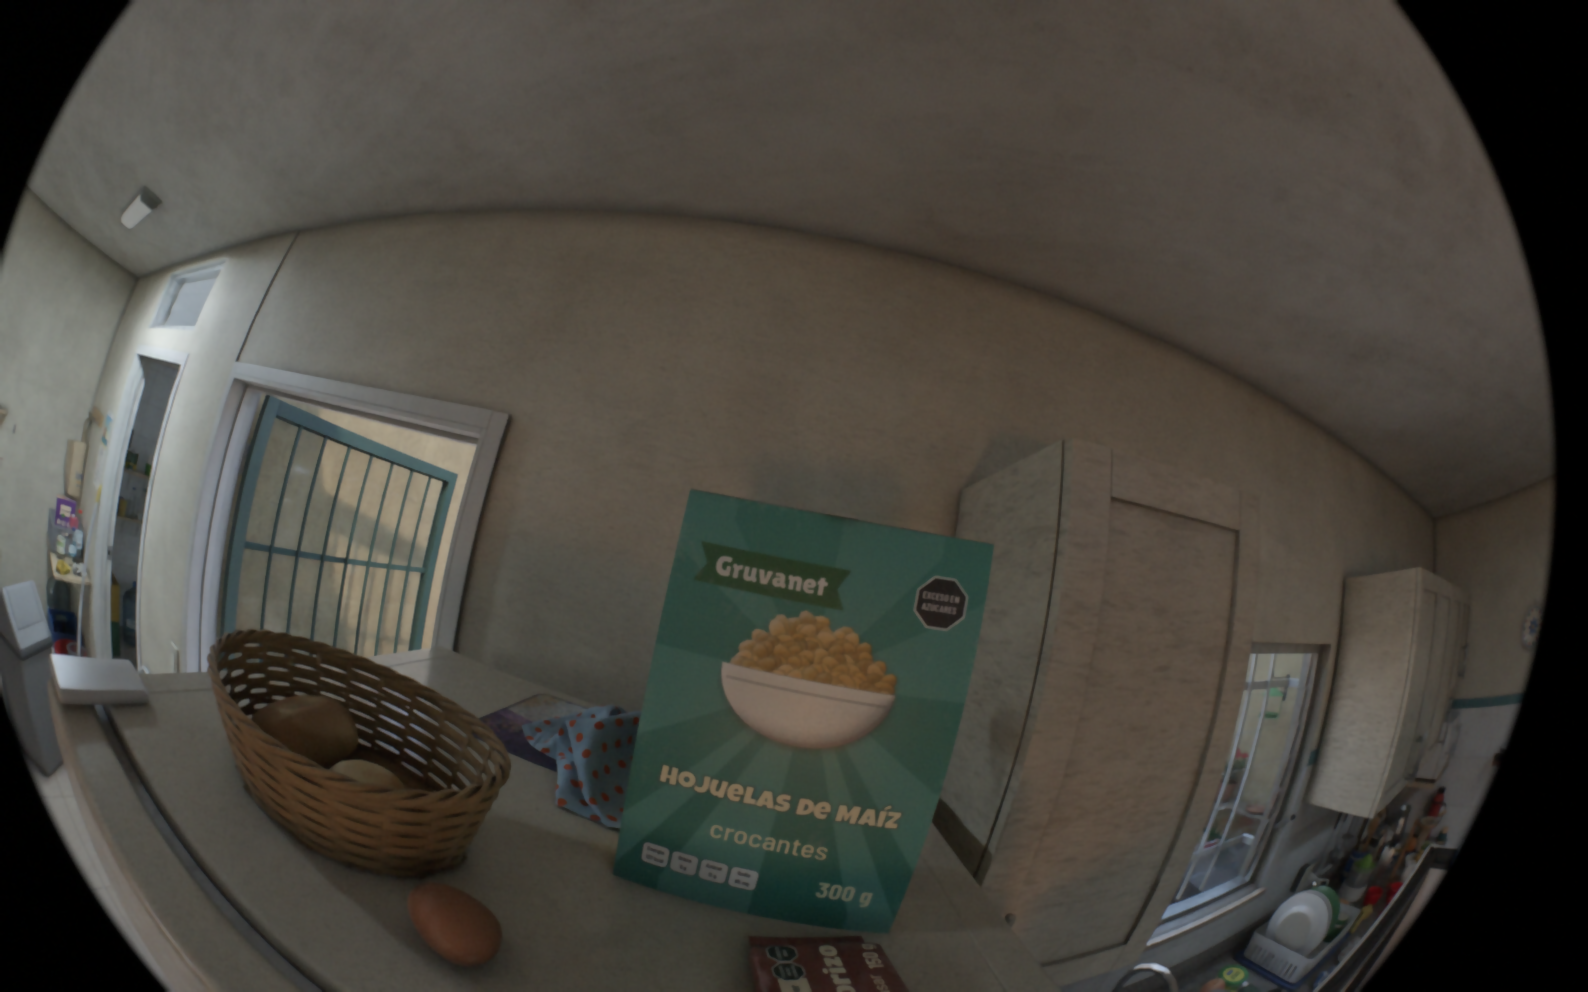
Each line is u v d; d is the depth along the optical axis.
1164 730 0.376
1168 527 0.427
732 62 0.514
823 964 0.167
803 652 0.273
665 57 0.512
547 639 0.712
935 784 0.243
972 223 0.730
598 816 0.318
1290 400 0.776
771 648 0.275
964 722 0.526
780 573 0.285
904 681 0.262
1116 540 0.425
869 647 0.269
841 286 0.844
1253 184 0.374
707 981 0.158
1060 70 0.389
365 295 0.867
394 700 0.289
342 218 0.909
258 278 0.909
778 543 0.289
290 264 0.916
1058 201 0.611
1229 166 0.377
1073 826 0.357
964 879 0.287
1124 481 0.431
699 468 0.772
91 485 0.758
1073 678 0.389
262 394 0.984
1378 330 0.391
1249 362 0.746
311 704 0.215
